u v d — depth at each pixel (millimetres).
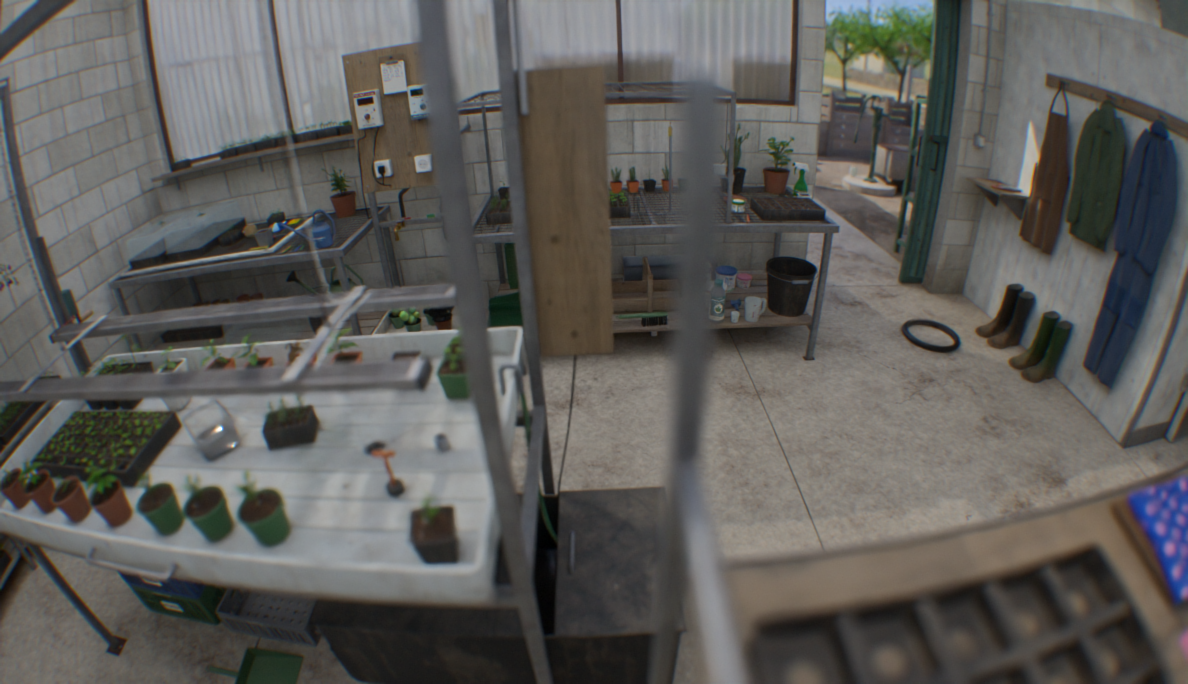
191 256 2740
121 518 1032
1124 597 400
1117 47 1652
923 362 2906
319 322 2987
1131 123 1738
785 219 2632
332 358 1643
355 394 1496
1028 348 2773
